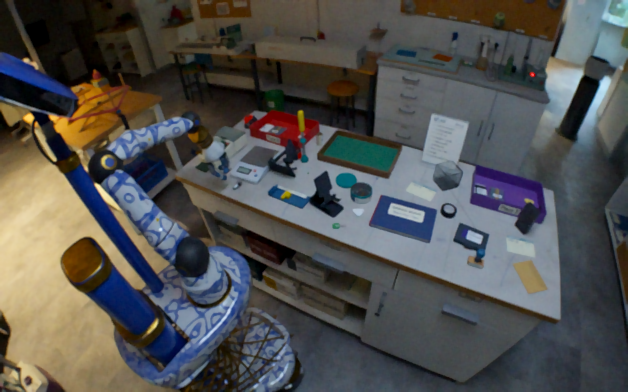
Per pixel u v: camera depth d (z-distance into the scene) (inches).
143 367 29.46
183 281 32.69
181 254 30.40
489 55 92.20
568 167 102.80
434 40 98.66
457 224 39.54
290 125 59.52
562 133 119.73
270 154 50.33
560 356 54.63
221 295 35.49
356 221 40.85
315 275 55.12
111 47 198.34
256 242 57.17
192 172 50.35
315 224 40.79
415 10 93.86
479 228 38.78
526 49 78.01
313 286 55.76
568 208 87.04
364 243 38.14
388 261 36.56
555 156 108.18
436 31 96.20
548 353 55.63
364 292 53.70
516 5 76.73
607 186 93.90
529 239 36.77
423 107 95.18
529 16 76.71
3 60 13.65
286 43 103.40
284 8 117.19
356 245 37.97
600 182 95.71
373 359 59.61
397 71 91.51
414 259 35.95
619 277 65.46
